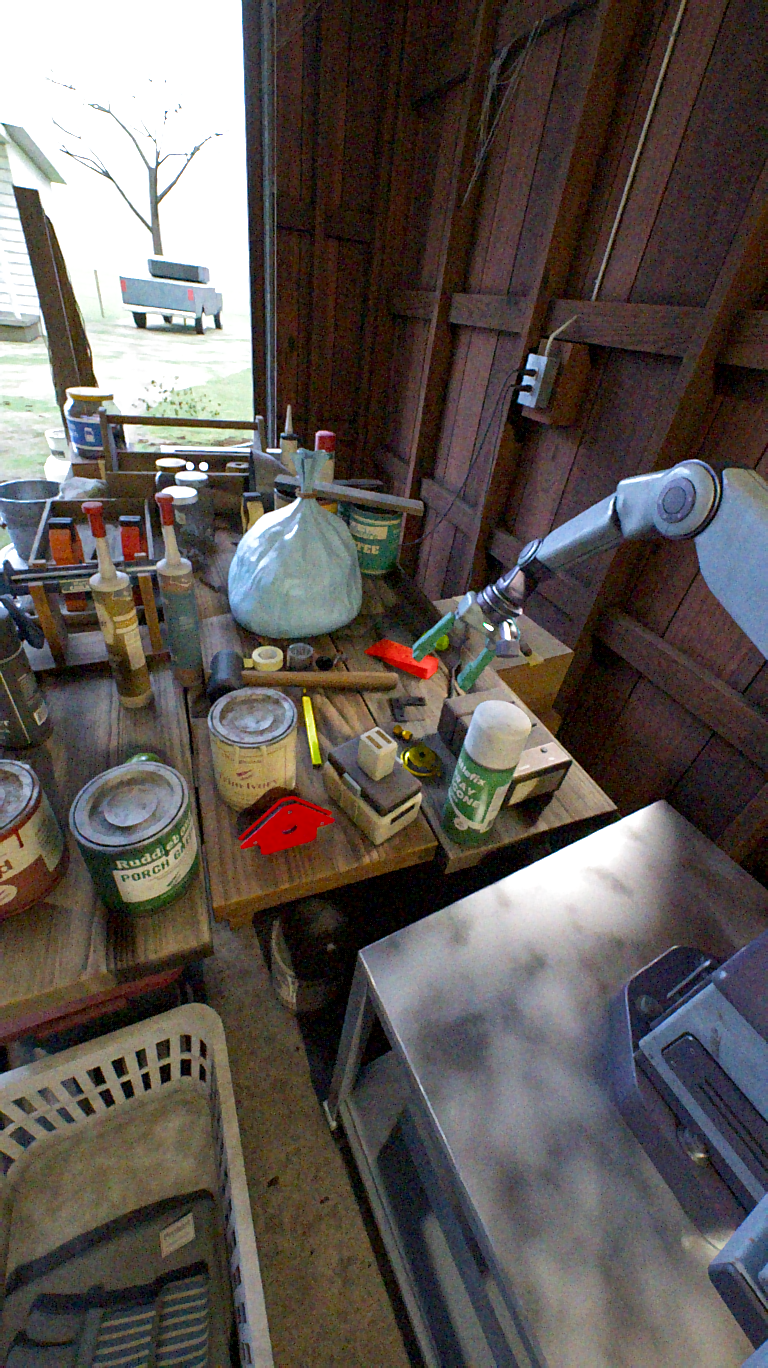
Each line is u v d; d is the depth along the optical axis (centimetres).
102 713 75.8
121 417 134.0
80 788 64.5
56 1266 76.3
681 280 111.4
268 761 59.5
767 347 93.6
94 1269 75.2
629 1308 35.6
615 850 67.4
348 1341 74.9
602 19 111.5
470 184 169.2
